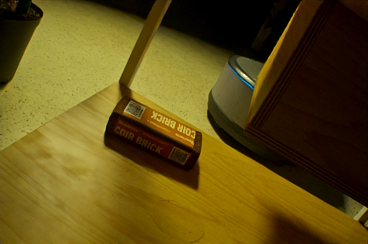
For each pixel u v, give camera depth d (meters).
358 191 0.487
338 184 0.492
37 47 1.290
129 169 0.634
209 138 0.895
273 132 0.492
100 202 0.527
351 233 0.810
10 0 0.959
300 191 0.881
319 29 0.428
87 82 1.244
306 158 0.492
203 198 0.664
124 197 0.564
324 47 0.435
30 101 0.971
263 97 0.494
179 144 0.696
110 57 1.548
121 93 0.877
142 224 0.530
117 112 0.683
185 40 2.476
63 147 0.593
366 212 0.875
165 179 0.660
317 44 0.436
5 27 0.828
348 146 0.470
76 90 1.157
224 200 0.690
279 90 0.470
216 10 5.083
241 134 1.309
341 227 0.814
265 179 0.848
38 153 0.547
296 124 0.480
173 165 0.714
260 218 0.692
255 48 3.606
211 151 0.841
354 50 0.424
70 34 1.566
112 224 0.500
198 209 0.628
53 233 0.430
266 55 3.432
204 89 1.767
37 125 0.897
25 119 0.891
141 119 0.701
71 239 0.437
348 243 0.760
